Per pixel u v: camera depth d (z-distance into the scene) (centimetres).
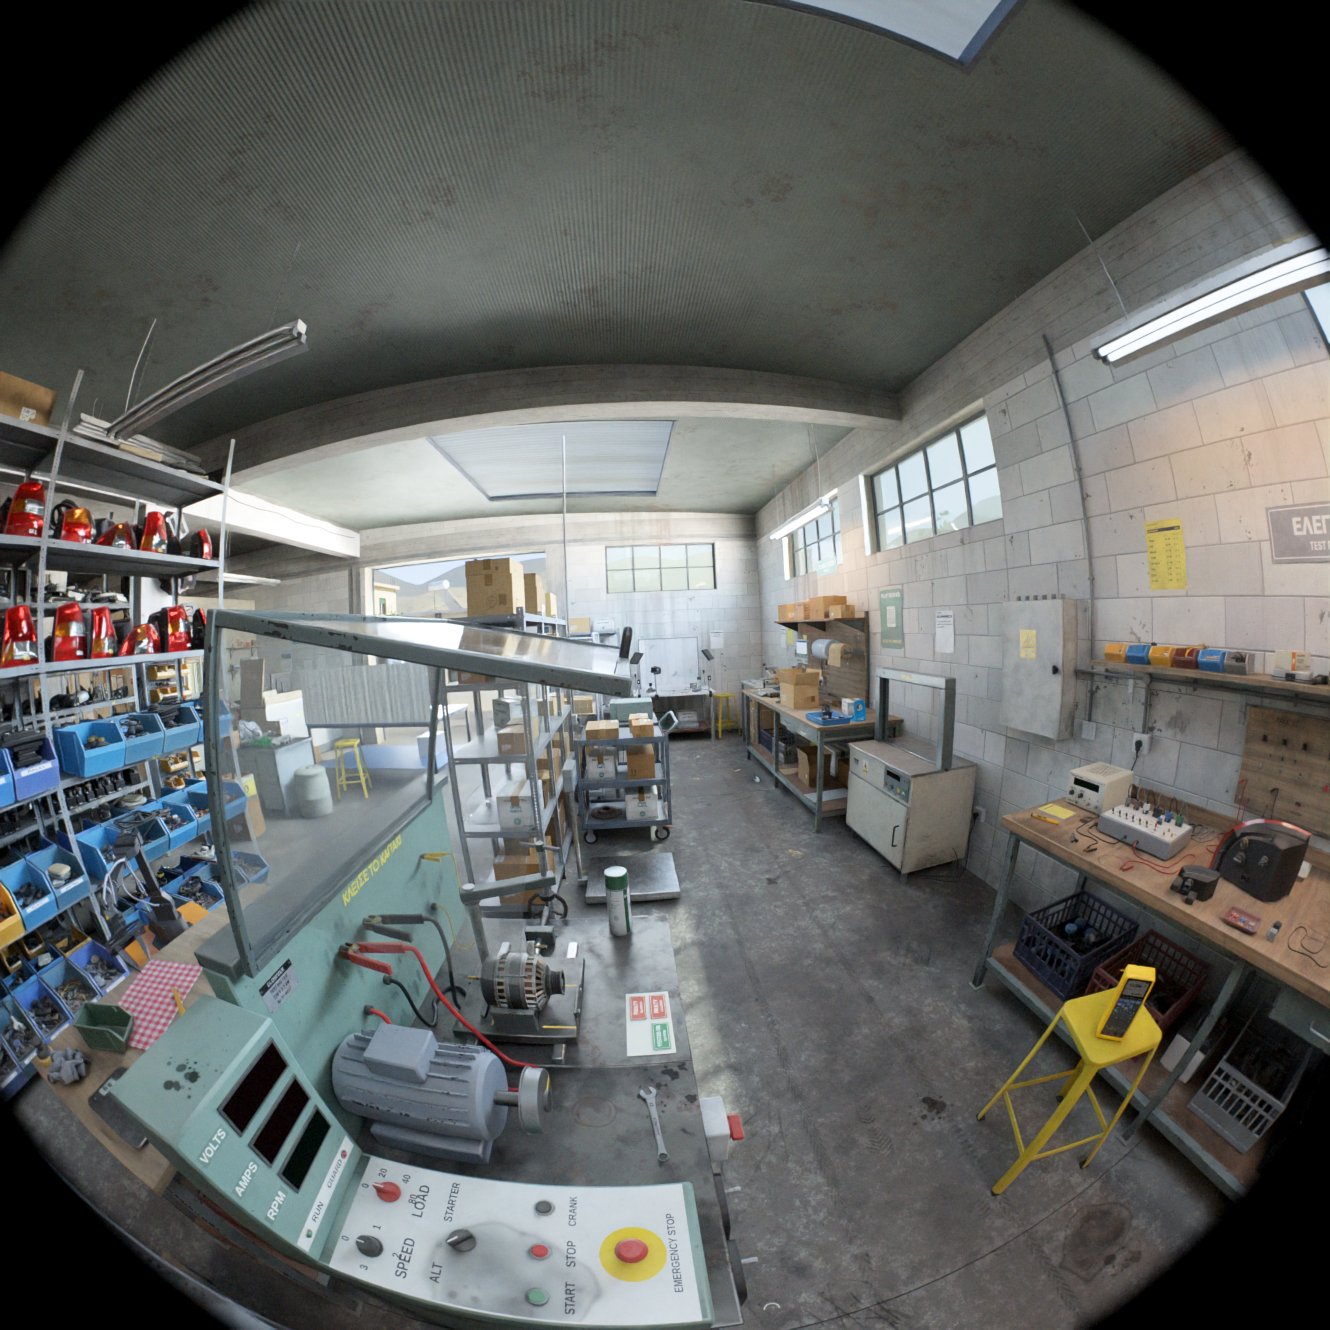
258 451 269.8
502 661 35.4
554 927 123.5
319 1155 27.5
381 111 60.4
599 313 228.0
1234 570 81.6
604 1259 25.8
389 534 703.5
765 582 722.3
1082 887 157.9
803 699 433.8
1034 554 201.6
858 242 152.7
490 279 184.0
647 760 370.2
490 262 170.0
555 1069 70.7
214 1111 17.2
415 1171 35.5
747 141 100.5
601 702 505.5
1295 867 35.1
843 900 257.1
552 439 442.3
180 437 235.3
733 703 772.2
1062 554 180.9
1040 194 80.6
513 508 672.7
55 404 91.8
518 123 86.1
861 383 299.5
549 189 126.1
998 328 181.8
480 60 51.0
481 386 283.8
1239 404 57.7
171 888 169.0
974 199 101.6
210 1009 29.7
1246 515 70.7
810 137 93.5
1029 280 139.6
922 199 112.9
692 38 50.7
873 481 392.9
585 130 94.7
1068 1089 77.1
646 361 287.7
